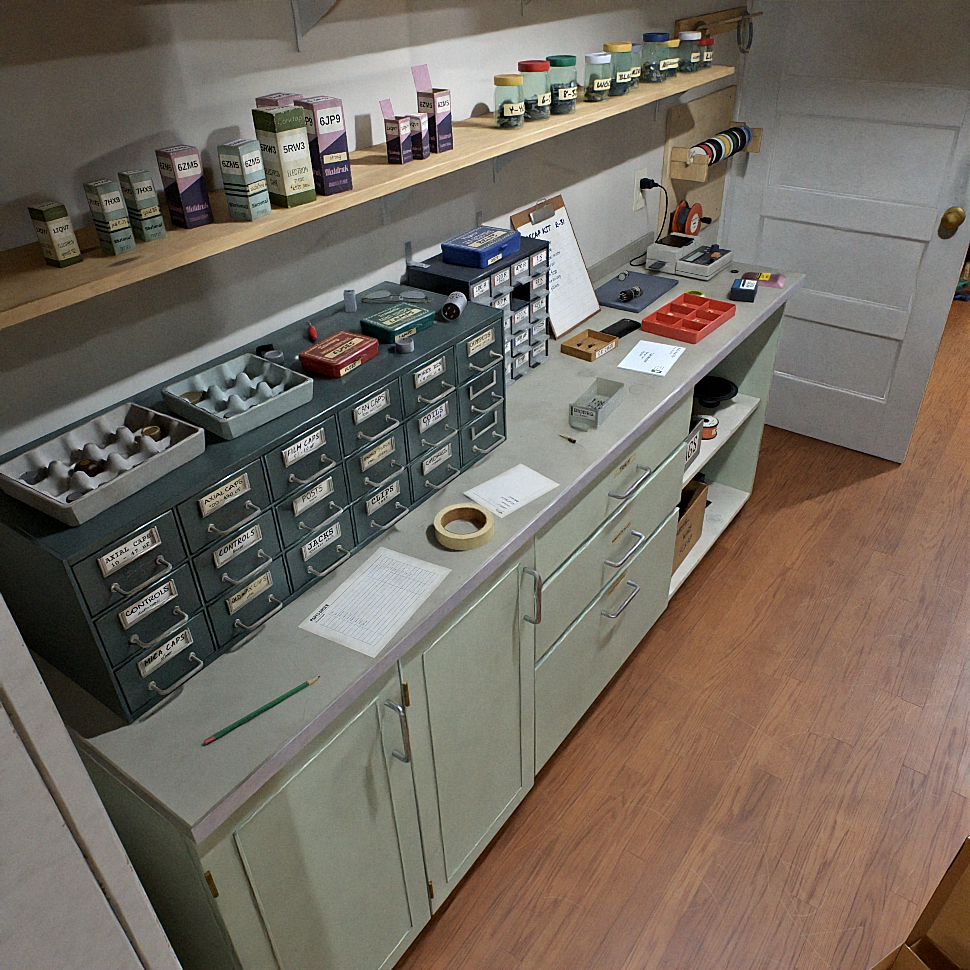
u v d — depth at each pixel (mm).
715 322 2055
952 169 2600
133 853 1215
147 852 1153
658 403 1762
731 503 2784
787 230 3017
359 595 1276
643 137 2375
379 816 1347
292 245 1444
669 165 2530
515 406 1771
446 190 1736
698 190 2770
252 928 1148
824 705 2204
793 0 2656
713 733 2139
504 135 1558
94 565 960
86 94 1083
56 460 1087
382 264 1646
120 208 1008
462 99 1689
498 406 1590
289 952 1249
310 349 1315
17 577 1062
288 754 1057
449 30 1596
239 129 1286
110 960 378
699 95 2591
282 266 1440
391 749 1311
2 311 881
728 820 1930
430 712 1375
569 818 1947
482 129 1613
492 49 1717
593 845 1888
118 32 1092
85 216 1132
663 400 1773
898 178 2715
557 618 1708
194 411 1150
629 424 1692
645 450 1823
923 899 1761
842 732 2129
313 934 1291
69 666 1119
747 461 2777
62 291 927
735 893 1784
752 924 1728
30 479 1032
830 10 2615
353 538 1352
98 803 351
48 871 332
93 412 1232
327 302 1555
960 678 2267
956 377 3746
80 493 996
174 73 1172
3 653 293
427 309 1441
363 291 1597
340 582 1305
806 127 2817
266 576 1203
